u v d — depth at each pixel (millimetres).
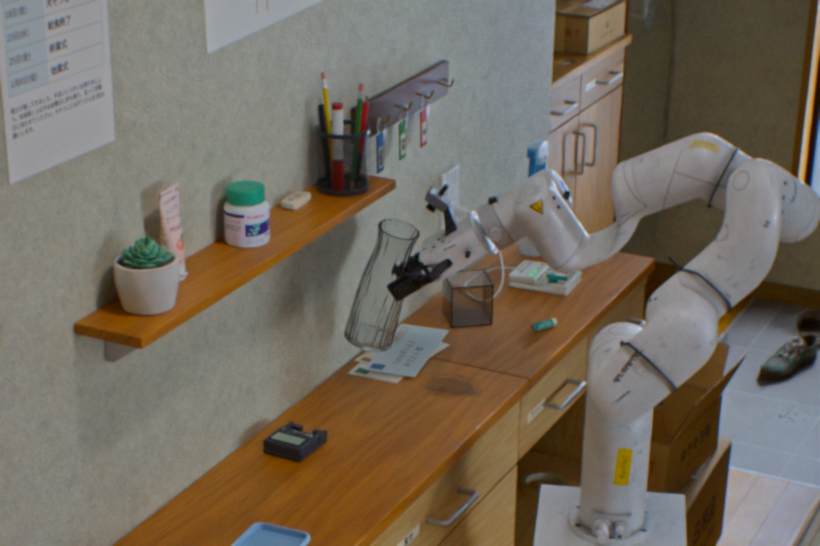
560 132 4434
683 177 2346
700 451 3756
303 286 2683
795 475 4277
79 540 2270
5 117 1953
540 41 3348
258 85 2436
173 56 2231
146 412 2351
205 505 2438
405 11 2800
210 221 2397
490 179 3267
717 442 3848
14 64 1947
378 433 2638
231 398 2553
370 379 2816
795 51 4977
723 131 5178
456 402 2735
